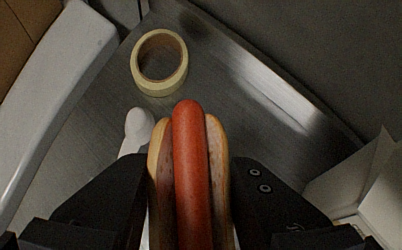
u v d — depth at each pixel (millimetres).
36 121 363
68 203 87
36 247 54
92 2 663
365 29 212
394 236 144
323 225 86
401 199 138
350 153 329
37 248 54
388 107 248
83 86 424
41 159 385
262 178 121
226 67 406
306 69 325
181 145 124
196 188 119
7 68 354
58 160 345
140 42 388
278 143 369
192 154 122
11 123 359
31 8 352
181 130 126
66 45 414
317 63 303
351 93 289
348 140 315
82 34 422
